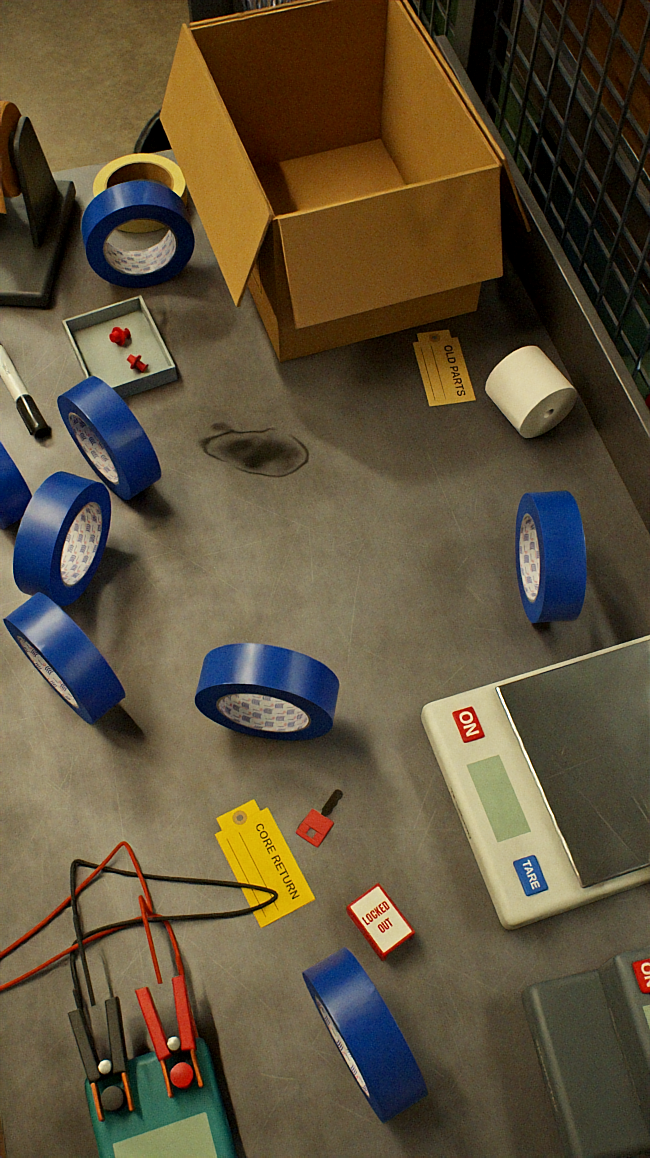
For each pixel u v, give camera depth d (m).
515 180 1.186
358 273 1.053
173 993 0.866
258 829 0.929
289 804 0.941
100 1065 0.795
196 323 1.204
